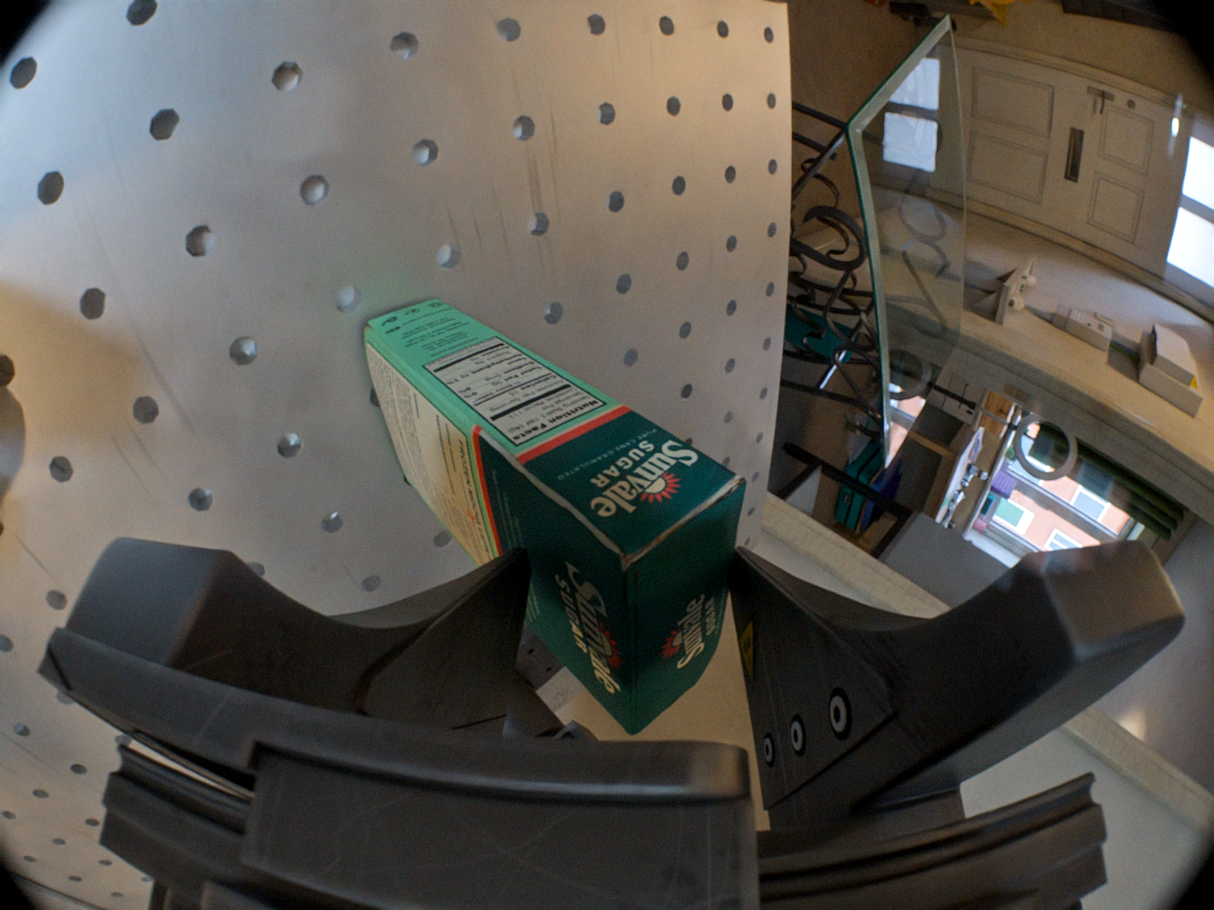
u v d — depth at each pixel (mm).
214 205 147
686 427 411
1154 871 261
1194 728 917
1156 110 1101
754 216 348
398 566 289
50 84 74
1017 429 1691
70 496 145
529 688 375
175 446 176
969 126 2043
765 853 58
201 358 171
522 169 226
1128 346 1184
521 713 344
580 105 226
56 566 147
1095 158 1546
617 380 337
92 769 180
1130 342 1204
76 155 97
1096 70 1248
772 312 418
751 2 247
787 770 89
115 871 202
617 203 277
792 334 1950
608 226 275
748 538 603
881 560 1945
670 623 130
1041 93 1593
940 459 3349
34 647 143
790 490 2314
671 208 297
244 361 189
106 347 139
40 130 80
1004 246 1889
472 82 188
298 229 175
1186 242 1318
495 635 114
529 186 233
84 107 90
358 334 215
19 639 136
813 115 825
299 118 152
